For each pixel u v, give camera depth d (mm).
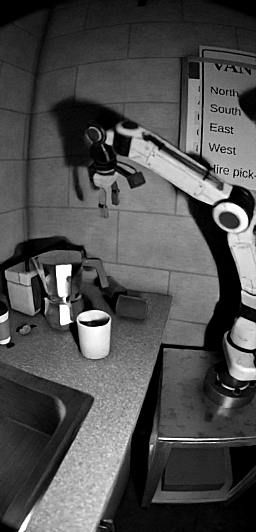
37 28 613
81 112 800
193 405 642
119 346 657
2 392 523
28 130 858
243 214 378
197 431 554
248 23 507
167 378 748
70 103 793
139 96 738
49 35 675
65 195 930
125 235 932
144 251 936
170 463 883
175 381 735
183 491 805
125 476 759
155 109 746
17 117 767
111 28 633
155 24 598
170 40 621
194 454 924
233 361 556
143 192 862
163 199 855
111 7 582
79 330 581
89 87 756
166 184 835
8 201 859
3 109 678
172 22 581
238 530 625
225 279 900
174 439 534
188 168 383
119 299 773
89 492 278
